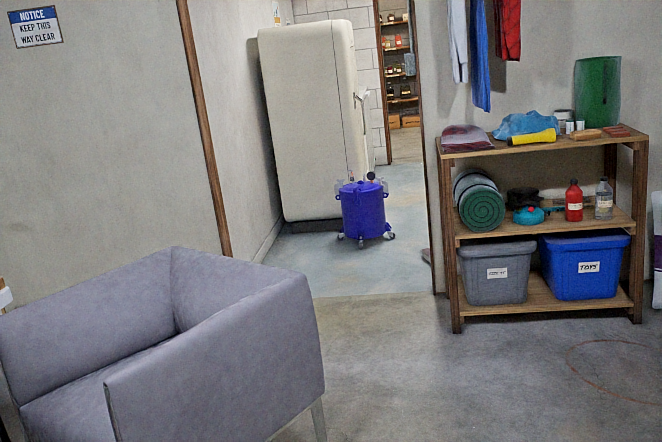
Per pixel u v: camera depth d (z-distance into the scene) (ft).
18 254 11.319
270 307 5.606
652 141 9.393
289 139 14.062
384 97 20.331
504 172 9.805
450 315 9.799
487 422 7.118
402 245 13.167
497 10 8.419
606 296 8.923
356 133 13.929
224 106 11.600
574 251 8.689
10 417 8.474
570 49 9.111
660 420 6.788
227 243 10.985
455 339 9.047
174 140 10.271
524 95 9.395
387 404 7.696
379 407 7.656
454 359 8.520
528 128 8.620
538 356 8.334
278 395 5.806
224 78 11.745
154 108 10.135
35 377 5.992
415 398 7.746
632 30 8.933
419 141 24.488
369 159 18.115
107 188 10.691
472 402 7.522
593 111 8.725
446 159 8.386
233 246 11.454
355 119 13.893
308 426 7.459
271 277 6.096
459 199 8.908
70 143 10.504
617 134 8.097
